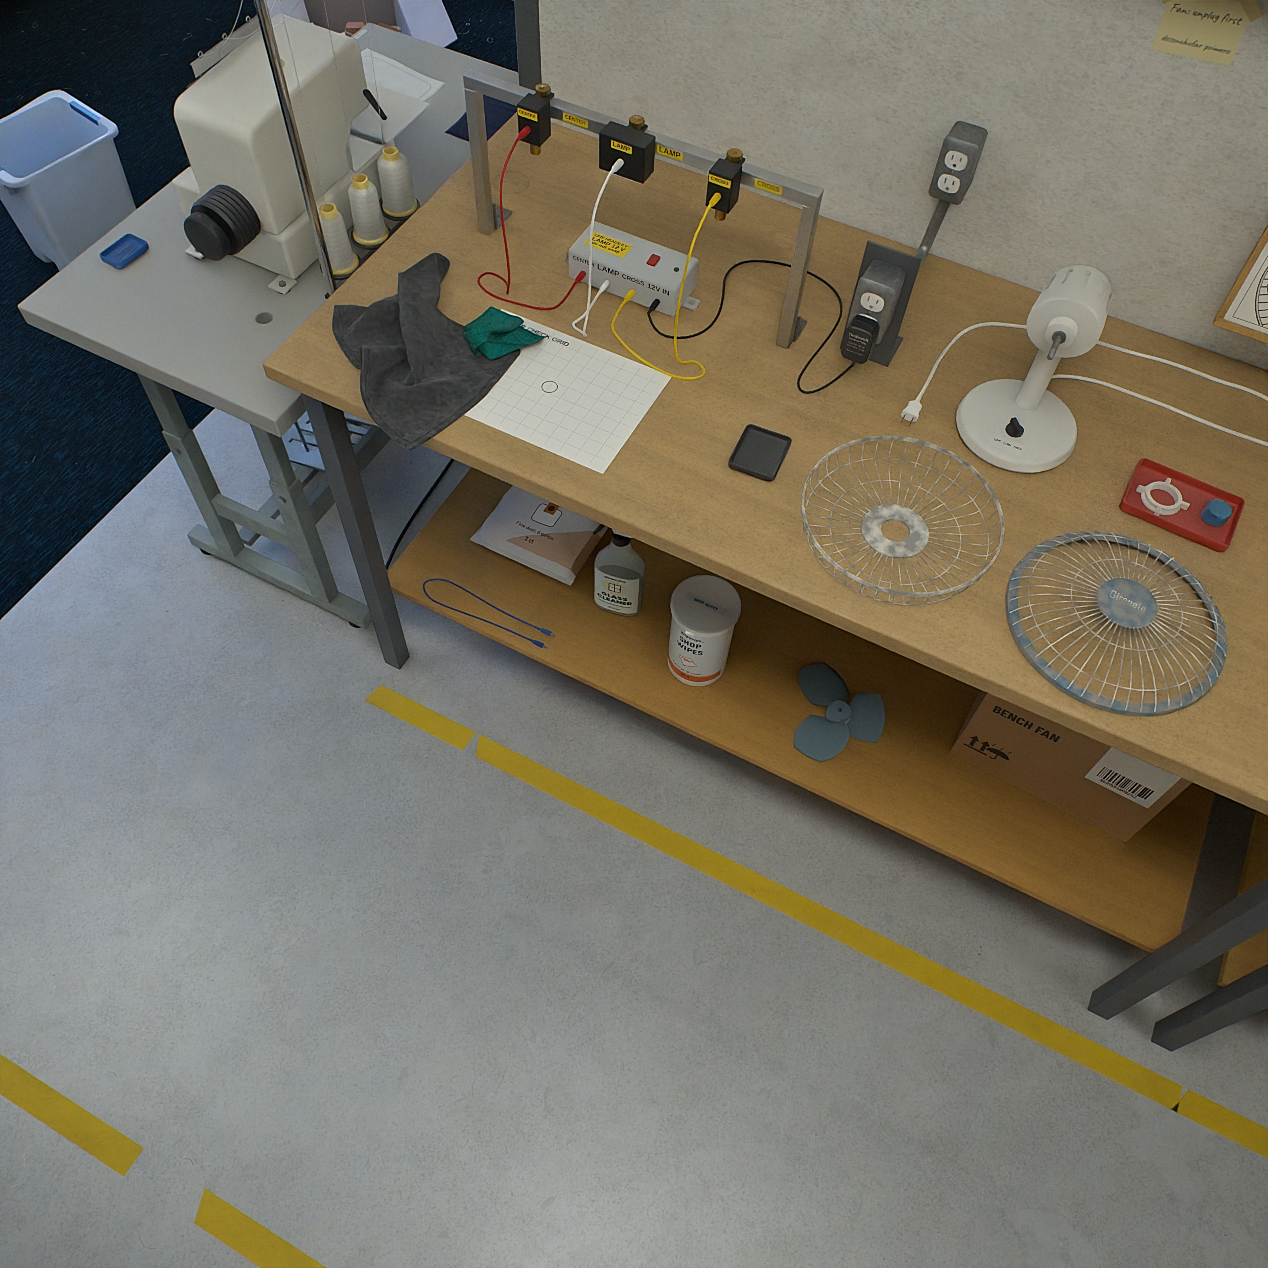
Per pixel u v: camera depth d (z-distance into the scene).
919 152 1.696
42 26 3.685
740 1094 1.942
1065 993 2.056
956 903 2.144
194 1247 1.789
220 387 1.789
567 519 2.256
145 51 3.625
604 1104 1.926
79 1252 1.780
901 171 1.734
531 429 1.574
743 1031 2.000
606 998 2.024
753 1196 1.856
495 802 2.227
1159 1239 1.840
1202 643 1.412
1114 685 1.340
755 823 2.220
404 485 2.666
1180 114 1.479
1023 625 1.418
